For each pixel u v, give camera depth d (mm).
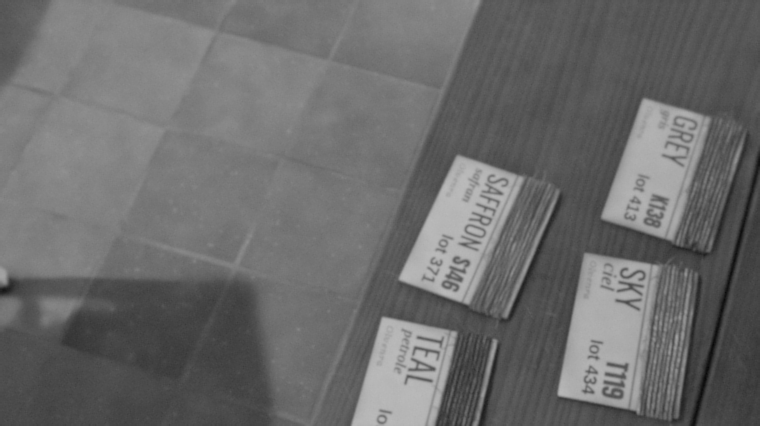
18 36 1488
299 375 1294
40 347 1304
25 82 1458
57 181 1397
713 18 513
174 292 1335
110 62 1472
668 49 506
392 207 1386
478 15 513
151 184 1396
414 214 469
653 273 456
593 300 450
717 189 470
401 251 462
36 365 1295
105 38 1488
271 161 1412
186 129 1430
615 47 506
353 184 1399
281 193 1393
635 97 495
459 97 494
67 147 1418
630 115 491
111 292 1335
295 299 1333
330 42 1487
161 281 1341
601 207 472
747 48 506
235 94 1453
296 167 1408
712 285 457
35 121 1432
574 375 437
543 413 434
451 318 450
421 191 474
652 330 444
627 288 453
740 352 445
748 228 468
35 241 1361
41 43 1483
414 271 455
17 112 1438
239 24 1498
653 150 480
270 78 1464
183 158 1412
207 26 1497
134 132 1428
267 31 1494
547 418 433
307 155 1415
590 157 482
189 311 1325
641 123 486
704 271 460
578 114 491
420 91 1456
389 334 444
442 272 455
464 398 431
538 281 457
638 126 485
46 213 1379
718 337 449
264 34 1492
